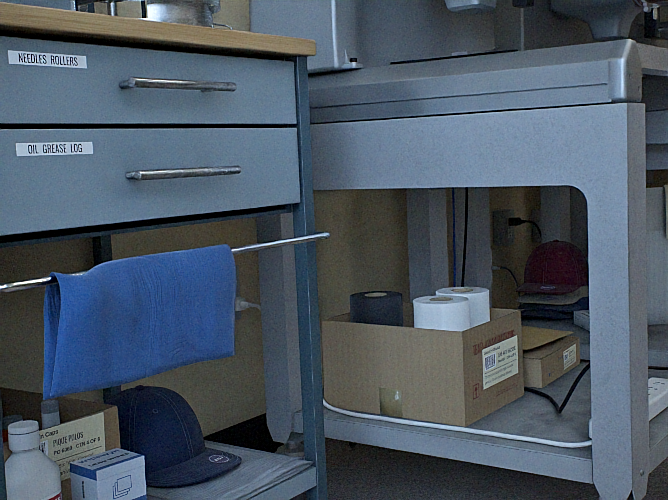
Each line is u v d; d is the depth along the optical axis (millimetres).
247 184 1349
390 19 1828
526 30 2280
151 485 1411
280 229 1740
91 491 1207
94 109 1124
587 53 1391
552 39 2493
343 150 1639
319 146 1668
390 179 1590
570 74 1397
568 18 2576
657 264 2450
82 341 1030
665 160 1931
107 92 1139
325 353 1797
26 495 1103
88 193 1119
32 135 1054
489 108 1478
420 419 1687
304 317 1473
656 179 4501
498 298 3167
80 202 1110
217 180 1298
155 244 1900
